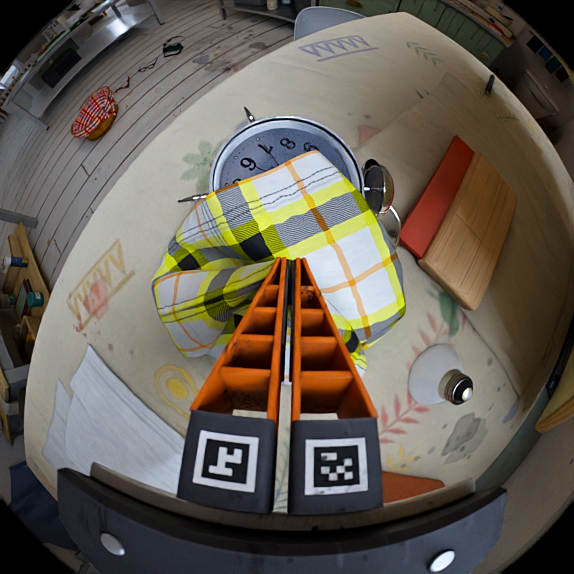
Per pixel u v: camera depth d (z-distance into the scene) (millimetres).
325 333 78
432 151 211
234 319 192
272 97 213
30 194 1108
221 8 950
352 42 214
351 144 212
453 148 193
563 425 168
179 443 201
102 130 1055
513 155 211
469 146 211
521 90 471
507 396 208
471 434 208
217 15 1119
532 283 209
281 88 213
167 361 211
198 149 213
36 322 799
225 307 130
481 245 185
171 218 212
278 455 209
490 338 209
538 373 208
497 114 212
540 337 208
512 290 209
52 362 211
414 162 211
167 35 1119
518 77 496
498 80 214
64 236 1101
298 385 57
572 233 210
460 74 213
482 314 209
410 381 205
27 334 781
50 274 1099
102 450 196
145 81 1110
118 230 212
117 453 191
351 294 161
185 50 1112
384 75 213
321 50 214
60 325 212
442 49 214
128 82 1091
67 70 858
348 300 163
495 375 209
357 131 212
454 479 207
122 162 1105
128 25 890
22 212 1107
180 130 213
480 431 208
